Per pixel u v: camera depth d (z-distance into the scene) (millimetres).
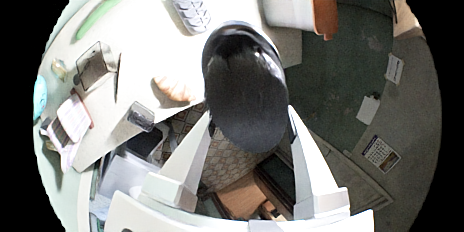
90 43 116
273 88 58
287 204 1841
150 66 258
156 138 872
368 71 583
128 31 176
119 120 264
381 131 612
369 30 395
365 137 800
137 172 415
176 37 257
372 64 522
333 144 1226
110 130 254
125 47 193
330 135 1231
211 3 246
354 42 578
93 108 195
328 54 862
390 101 467
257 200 4484
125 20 154
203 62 61
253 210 5475
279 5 317
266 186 2288
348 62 723
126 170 378
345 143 1057
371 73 564
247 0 282
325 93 1095
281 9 329
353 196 1120
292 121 87
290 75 1418
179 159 59
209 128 82
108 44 158
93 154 228
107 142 257
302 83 1315
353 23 485
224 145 1710
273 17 336
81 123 139
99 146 240
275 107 69
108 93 214
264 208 5196
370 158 763
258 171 2489
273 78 52
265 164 2528
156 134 858
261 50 52
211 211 1899
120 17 140
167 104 335
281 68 69
